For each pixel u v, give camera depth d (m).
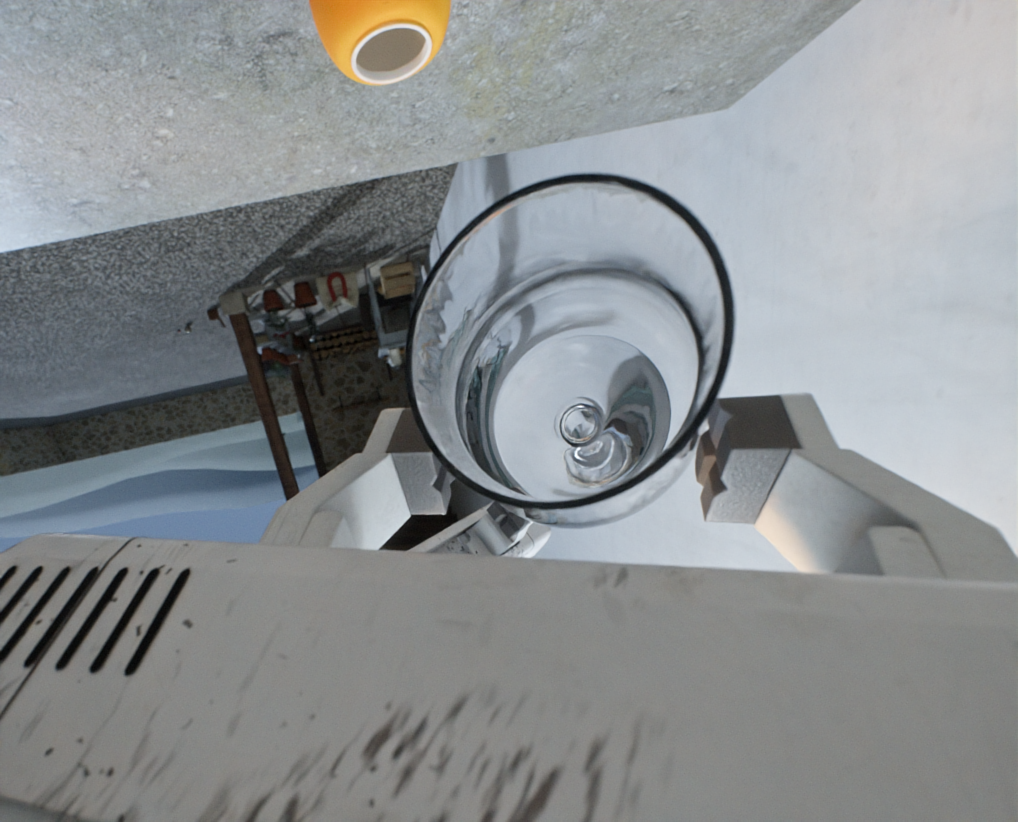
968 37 0.553
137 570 0.070
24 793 0.051
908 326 0.681
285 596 0.061
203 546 0.072
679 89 0.692
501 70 0.559
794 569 0.986
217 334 6.023
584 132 0.762
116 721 0.054
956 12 0.558
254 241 3.249
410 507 0.103
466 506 5.755
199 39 0.423
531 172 1.805
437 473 0.094
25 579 0.074
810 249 0.797
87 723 0.055
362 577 0.061
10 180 0.563
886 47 0.632
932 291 0.643
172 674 0.057
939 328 0.645
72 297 3.560
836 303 0.775
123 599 0.067
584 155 1.415
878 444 0.760
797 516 0.076
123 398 10.693
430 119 0.629
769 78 0.800
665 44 0.578
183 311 4.611
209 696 0.054
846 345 0.774
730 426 0.079
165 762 0.050
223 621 0.061
